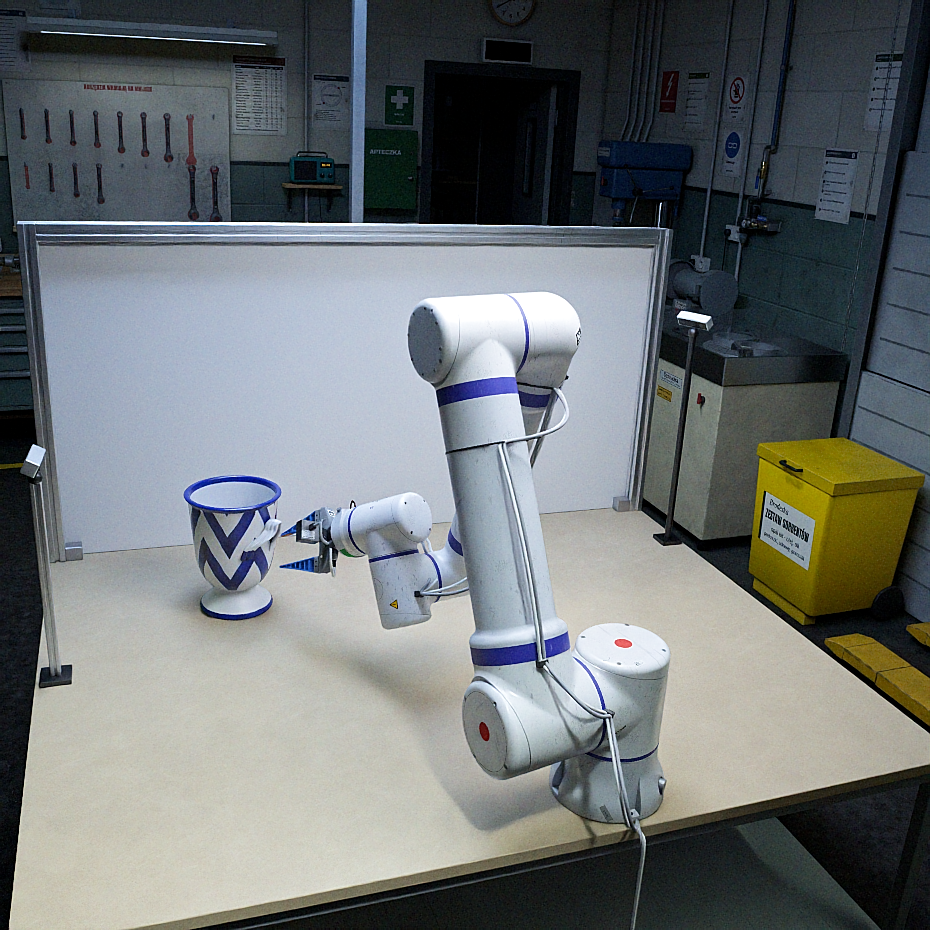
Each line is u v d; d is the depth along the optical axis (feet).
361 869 4.898
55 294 7.417
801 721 6.321
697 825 5.489
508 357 5.074
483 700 4.942
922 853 6.281
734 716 6.345
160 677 6.455
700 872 7.193
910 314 12.749
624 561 8.534
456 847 5.082
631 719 5.137
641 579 8.211
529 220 22.864
